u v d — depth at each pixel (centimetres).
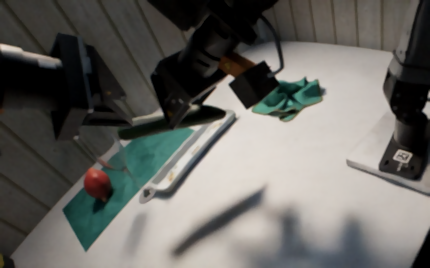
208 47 24.8
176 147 56.0
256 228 42.3
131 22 47.7
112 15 42.3
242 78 27.7
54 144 43.2
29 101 12.7
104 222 43.9
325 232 41.8
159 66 24.5
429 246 140.5
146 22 51.4
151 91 64.3
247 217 43.6
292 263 38.9
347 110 60.0
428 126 51.8
